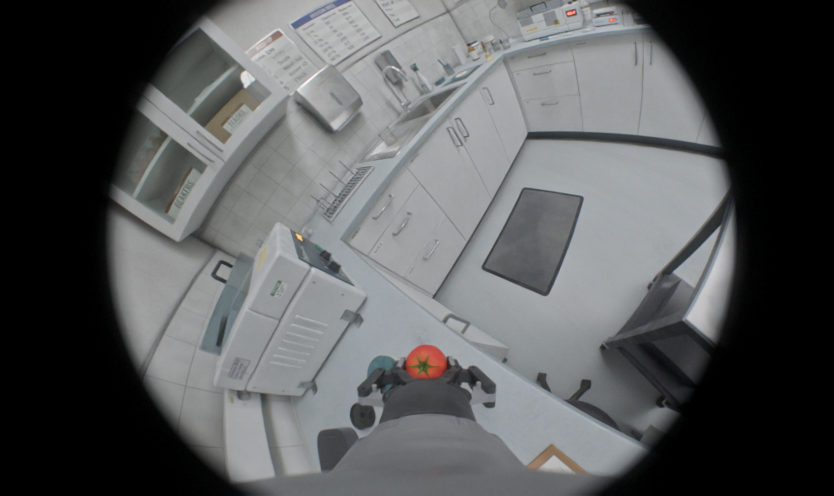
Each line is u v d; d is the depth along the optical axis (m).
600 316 0.746
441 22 1.252
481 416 0.207
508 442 0.168
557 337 0.830
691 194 0.606
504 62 1.122
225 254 0.844
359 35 0.939
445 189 1.082
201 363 0.295
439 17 1.218
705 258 0.465
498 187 1.453
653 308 0.478
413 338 0.340
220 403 0.250
